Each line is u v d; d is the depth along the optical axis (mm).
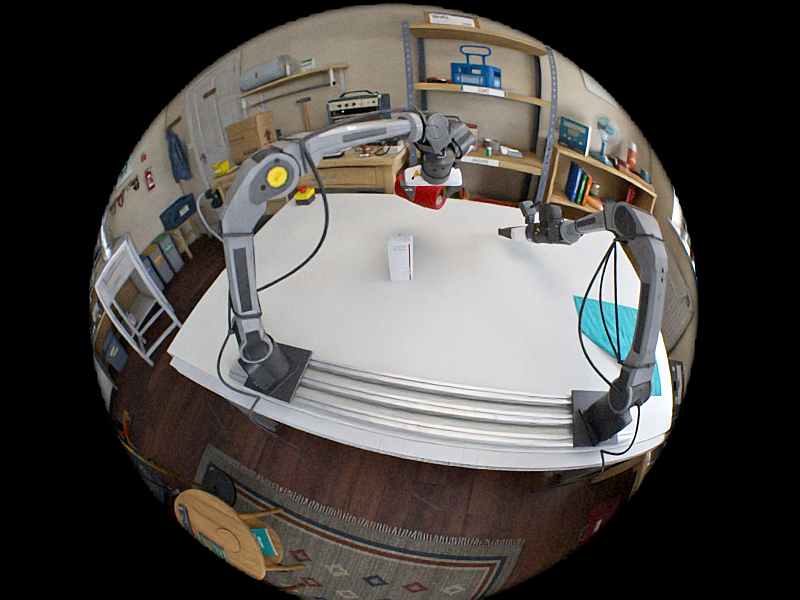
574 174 1115
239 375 523
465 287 684
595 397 417
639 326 274
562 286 667
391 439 446
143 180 1543
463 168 1540
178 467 939
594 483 804
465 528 815
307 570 660
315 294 701
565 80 796
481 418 440
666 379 404
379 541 799
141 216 1714
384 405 487
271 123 1325
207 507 473
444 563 697
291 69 1111
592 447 369
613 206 300
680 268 740
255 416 993
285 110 1437
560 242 540
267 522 827
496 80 865
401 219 929
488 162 1122
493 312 622
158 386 1304
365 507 918
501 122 1219
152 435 1038
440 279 708
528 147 1279
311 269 773
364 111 1162
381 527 851
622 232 288
